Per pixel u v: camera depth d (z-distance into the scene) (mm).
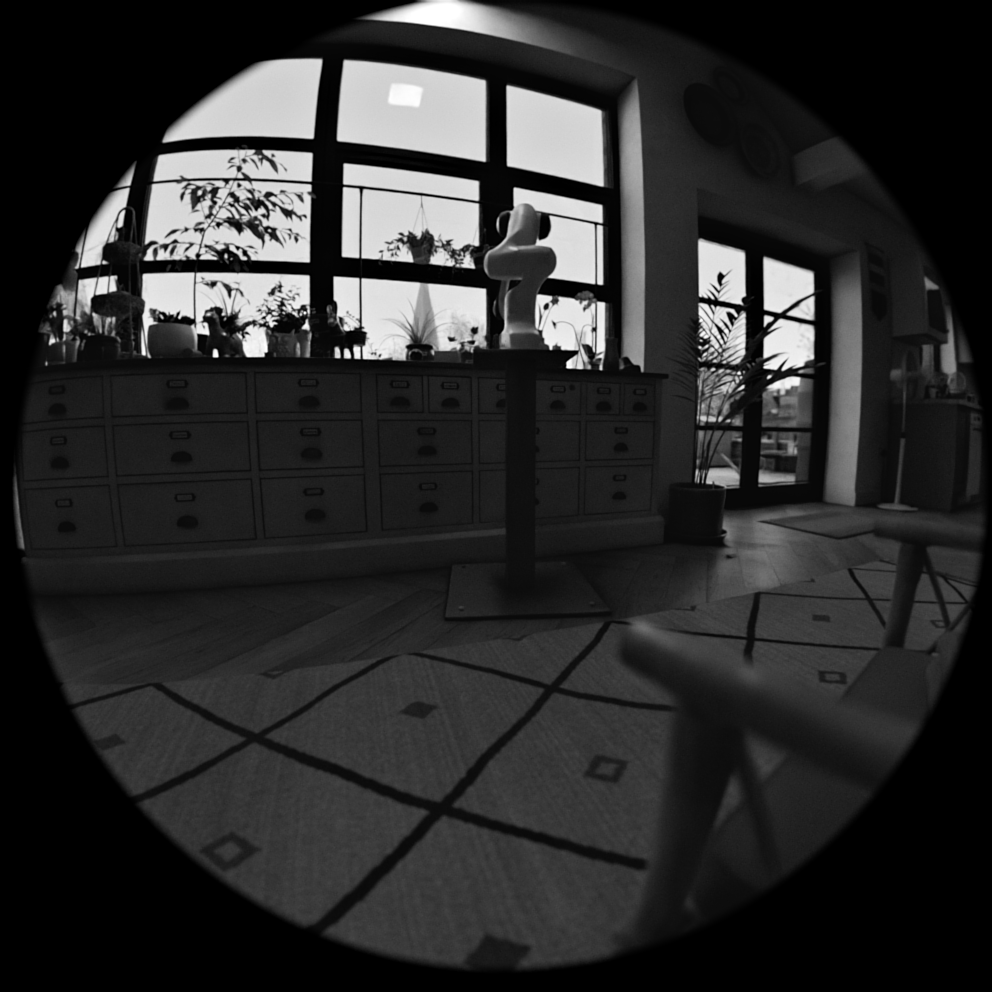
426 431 1779
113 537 1438
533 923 436
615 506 2131
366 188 1939
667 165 2304
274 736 770
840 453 3310
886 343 3183
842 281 3142
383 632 1242
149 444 1450
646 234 2309
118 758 633
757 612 1327
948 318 3721
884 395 3233
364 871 505
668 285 2393
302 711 854
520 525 1525
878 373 3173
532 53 2031
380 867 514
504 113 2189
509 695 931
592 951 389
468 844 558
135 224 1574
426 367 1752
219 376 1505
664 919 242
